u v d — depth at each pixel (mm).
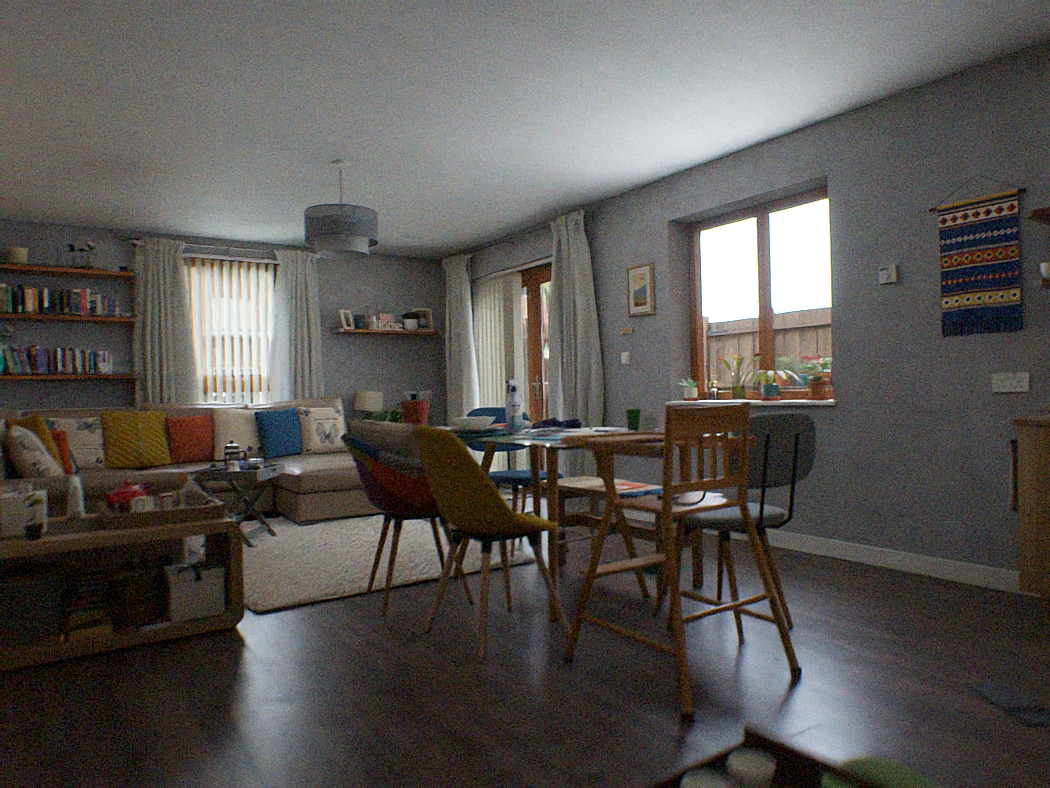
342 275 6988
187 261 6265
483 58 3043
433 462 2577
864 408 3687
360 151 4170
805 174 3942
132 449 5326
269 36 2806
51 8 2551
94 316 5572
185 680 2360
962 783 1637
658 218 4897
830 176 3816
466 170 4578
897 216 3519
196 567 2929
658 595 2920
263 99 3402
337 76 3179
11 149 3963
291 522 5186
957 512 3314
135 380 5866
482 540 2589
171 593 2809
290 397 6589
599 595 3245
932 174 3373
